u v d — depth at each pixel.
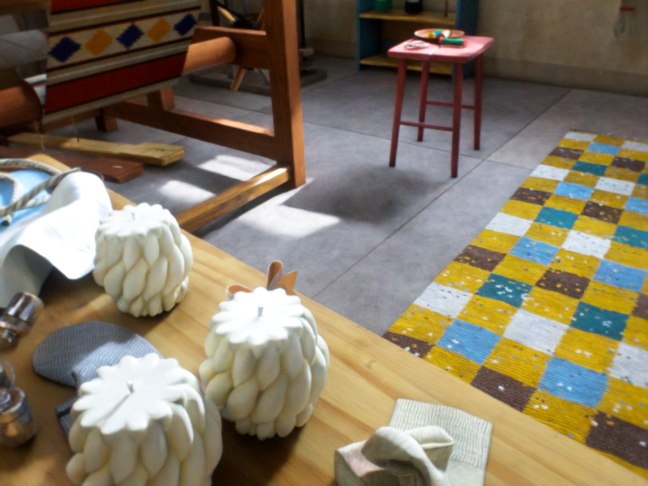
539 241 1.654
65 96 1.426
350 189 2.035
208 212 1.730
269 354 0.335
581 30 2.977
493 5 3.201
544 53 3.146
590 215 1.785
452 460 0.357
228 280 0.552
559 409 1.090
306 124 2.705
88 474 0.302
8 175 0.778
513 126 2.583
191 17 1.557
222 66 3.618
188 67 1.770
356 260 1.611
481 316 1.354
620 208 1.820
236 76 2.128
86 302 0.527
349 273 1.554
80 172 0.672
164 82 1.694
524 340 1.272
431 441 0.356
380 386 0.419
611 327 1.300
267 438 0.380
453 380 0.422
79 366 0.403
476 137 2.301
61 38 1.270
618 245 1.619
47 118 1.442
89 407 0.293
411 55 1.941
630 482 0.340
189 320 0.498
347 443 0.375
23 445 0.381
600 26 2.913
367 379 0.426
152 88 1.683
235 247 1.698
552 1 3.002
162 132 2.678
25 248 0.523
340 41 3.947
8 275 0.496
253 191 1.875
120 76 1.526
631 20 2.716
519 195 1.929
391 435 0.329
